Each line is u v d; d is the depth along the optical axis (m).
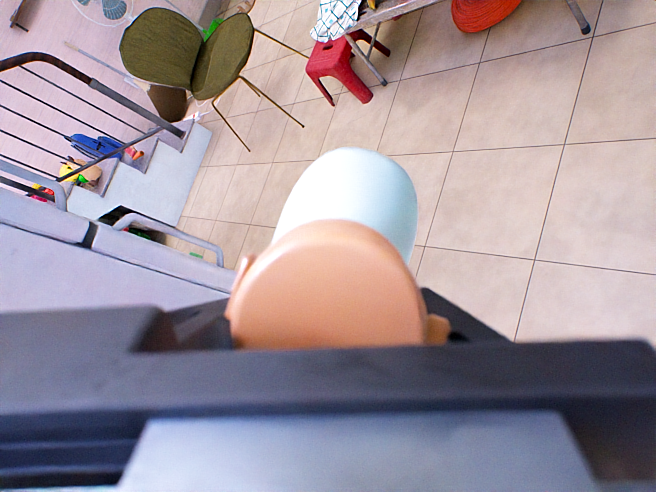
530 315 1.279
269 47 3.066
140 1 3.592
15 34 3.057
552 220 1.329
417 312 0.070
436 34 1.954
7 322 0.055
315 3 2.822
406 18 2.137
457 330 0.084
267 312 0.071
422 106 1.862
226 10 3.907
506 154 1.511
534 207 1.380
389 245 0.078
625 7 1.405
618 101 1.318
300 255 0.069
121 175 2.825
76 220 0.800
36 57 2.468
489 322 1.353
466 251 1.488
